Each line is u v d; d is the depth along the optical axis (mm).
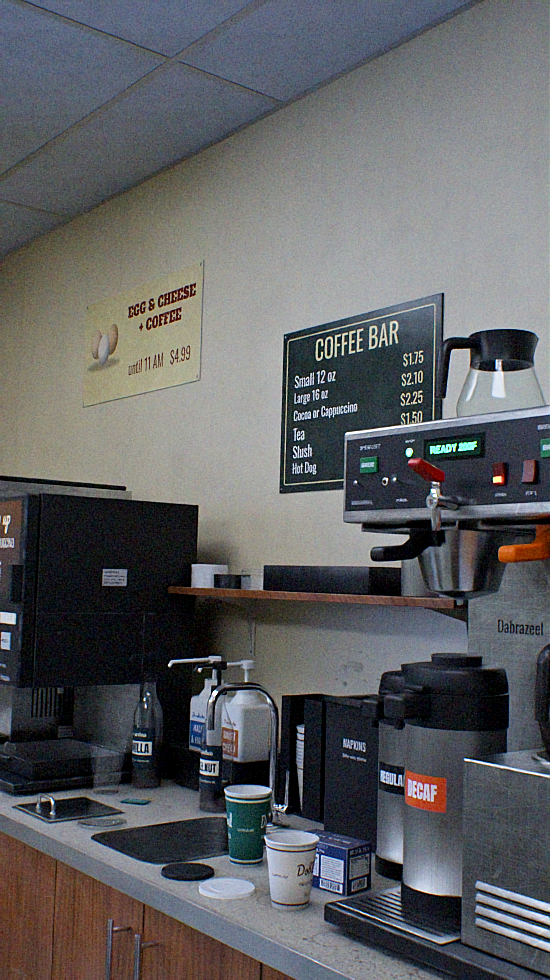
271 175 2847
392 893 1634
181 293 3158
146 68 2634
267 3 2318
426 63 2406
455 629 2214
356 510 1618
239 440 2876
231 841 1927
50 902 2091
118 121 2946
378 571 2184
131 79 2695
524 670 1715
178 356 3146
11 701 2900
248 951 1569
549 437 1341
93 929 1951
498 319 2182
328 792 2145
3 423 4134
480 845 1409
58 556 2546
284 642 2659
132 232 3429
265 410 2793
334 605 2520
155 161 3225
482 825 1409
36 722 2940
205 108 2849
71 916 2020
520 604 1731
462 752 1541
